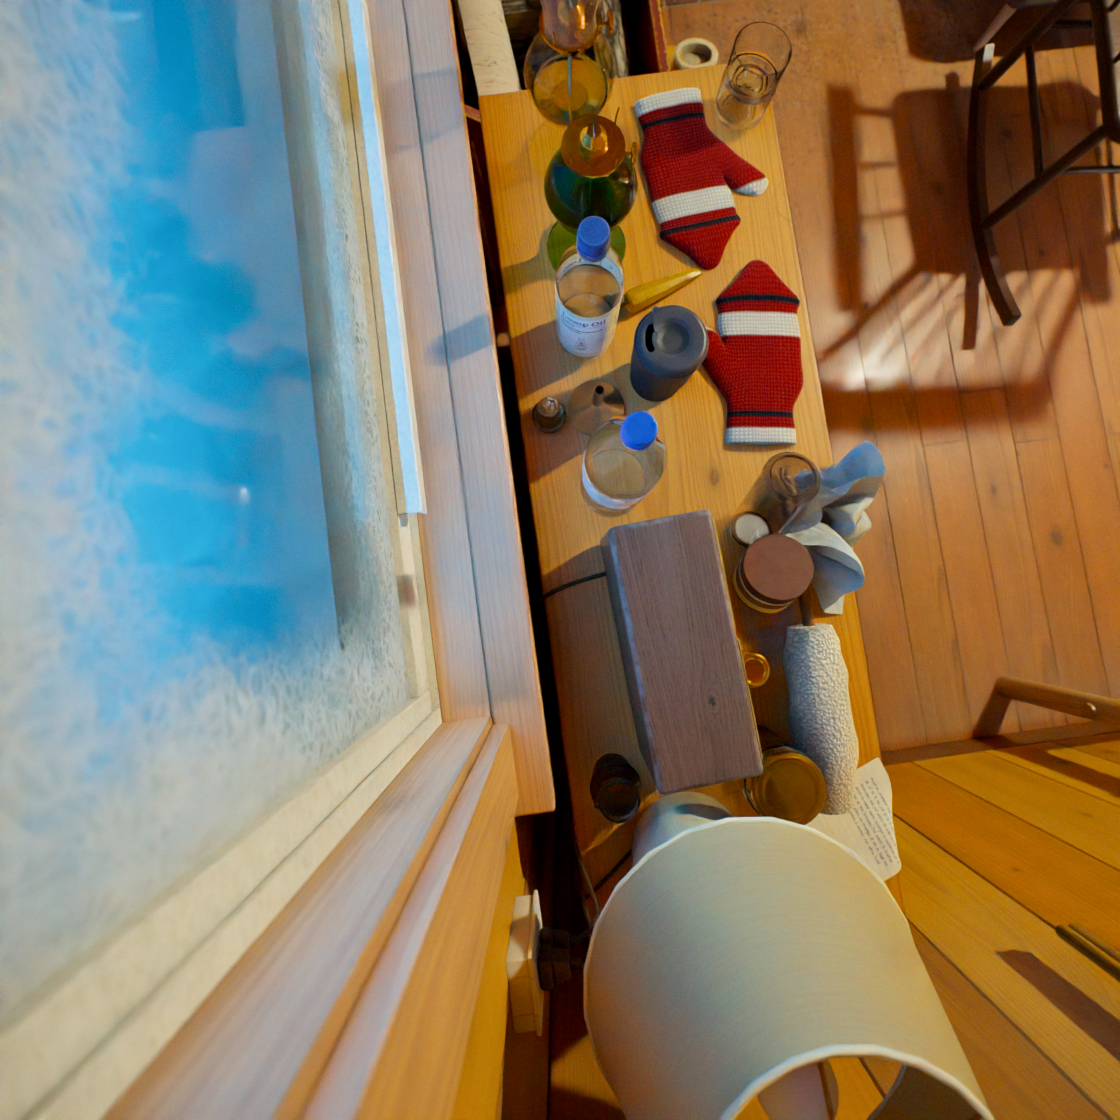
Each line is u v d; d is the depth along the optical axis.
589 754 0.775
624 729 0.777
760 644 0.784
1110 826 1.054
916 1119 0.447
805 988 0.355
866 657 1.595
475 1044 0.375
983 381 1.647
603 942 0.481
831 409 1.642
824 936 0.390
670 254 0.821
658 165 0.820
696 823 0.653
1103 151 1.693
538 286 0.818
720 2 1.724
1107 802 1.144
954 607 1.604
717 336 0.805
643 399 0.807
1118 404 1.643
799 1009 0.344
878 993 0.356
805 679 0.712
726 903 0.425
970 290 1.665
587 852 0.766
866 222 1.678
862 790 0.771
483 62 1.192
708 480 0.800
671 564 0.622
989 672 1.592
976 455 1.633
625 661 0.716
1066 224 1.678
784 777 0.636
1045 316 1.660
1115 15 1.255
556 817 1.489
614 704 0.780
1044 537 1.617
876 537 1.617
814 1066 0.391
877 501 1.624
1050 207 1.682
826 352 1.653
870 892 0.461
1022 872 0.953
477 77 1.188
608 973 0.458
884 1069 0.635
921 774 1.392
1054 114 1.700
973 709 1.586
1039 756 1.399
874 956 0.386
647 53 1.232
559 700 0.780
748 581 0.690
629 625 0.619
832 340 1.655
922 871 0.995
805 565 0.689
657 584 0.621
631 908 0.473
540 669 1.593
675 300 0.817
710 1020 0.361
